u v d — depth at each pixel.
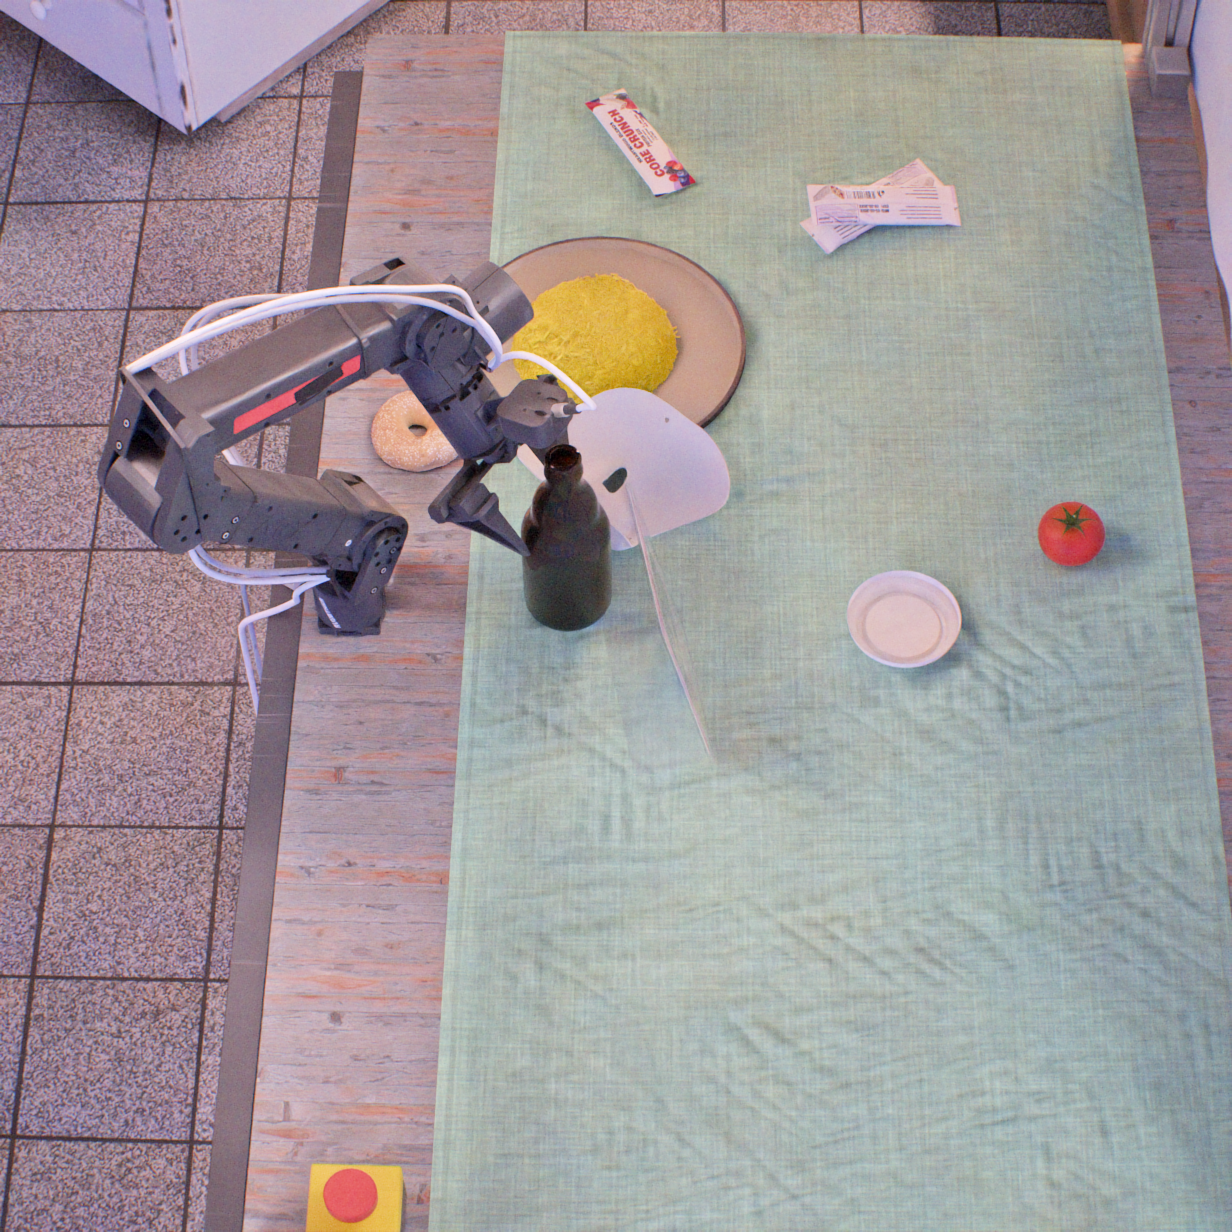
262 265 3.795
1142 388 2.540
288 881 2.257
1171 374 2.550
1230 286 2.593
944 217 2.653
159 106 3.867
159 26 3.729
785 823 2.279
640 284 2.611
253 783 2.315
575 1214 2.082
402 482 2.493
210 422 2.056
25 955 3.179
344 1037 2.174
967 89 2.771
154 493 2.075
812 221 2.630
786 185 2.696
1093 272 2.624
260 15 3.851
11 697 3.389
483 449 2.266
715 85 2.779
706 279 2.608
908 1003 2.180
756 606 2.405
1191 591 2.405
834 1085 2.140
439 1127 2.126
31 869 3.246
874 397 2.538
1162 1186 2.082
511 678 2.367
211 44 3.803
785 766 2.311
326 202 2.700
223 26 3.801
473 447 2.266
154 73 3.815
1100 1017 2.168
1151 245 2.644
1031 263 2.631
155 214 3.857
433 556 2.444
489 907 2.239
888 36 2.817
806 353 2.570
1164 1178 2.085
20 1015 3.134
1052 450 2.499
